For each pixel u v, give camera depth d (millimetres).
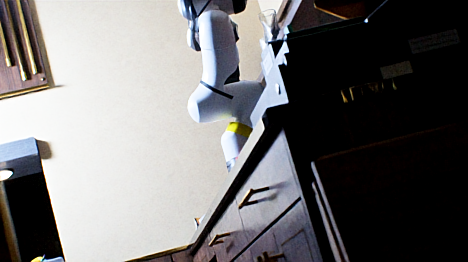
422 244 1459
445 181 1508
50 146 3720
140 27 3890
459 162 1524
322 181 1493
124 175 3727
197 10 2882
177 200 3729
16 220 7080
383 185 1497
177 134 3796
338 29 1729
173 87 3843
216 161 3788
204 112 2909
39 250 7045
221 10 2895
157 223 3696
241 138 2891
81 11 3876
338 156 1513
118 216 3684
